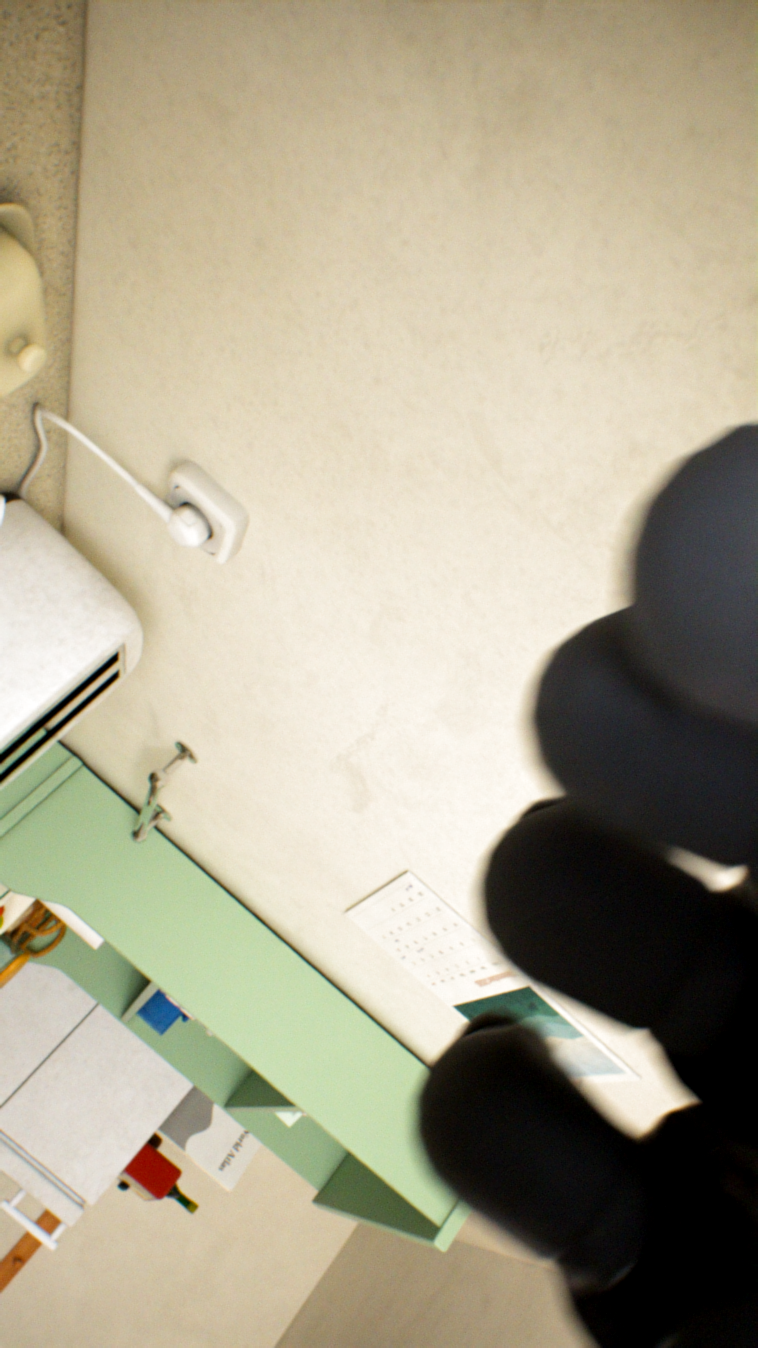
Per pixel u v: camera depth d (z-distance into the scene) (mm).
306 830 1349
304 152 576
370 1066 1744
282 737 1180
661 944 63
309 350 691
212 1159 2576
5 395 740
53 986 2438
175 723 1359
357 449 735
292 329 686
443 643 846
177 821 1681
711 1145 71
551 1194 65
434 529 748
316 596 913
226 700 1201
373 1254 3587
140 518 1008
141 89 614
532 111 480
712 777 51
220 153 613
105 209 712
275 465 809
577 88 460
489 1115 67
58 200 700
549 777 56
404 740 1007
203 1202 3768
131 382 847
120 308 783
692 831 53
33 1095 2337
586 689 53
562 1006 1253
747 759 51
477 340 599
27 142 634
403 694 944
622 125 460
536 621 753
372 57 509
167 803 1643
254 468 829
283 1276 3790
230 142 602
